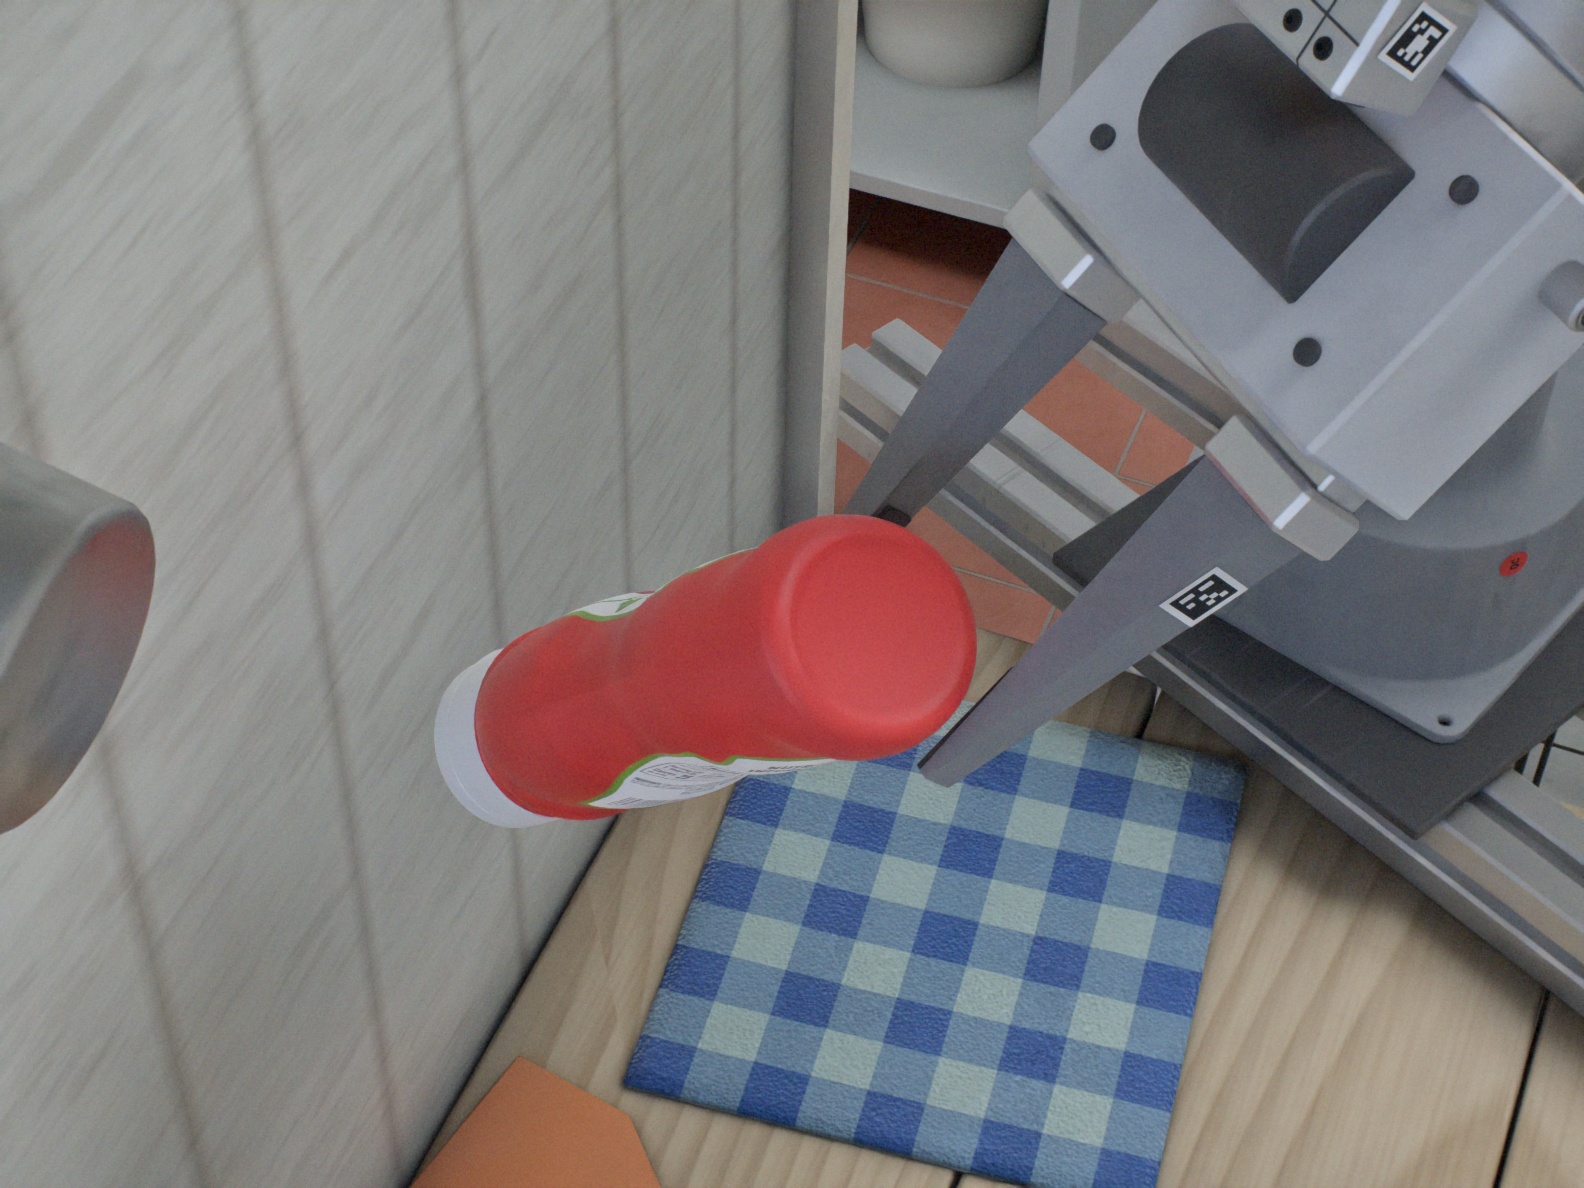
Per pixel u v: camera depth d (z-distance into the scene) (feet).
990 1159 3.132
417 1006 3.000
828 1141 3.155
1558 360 2.020
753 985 3.284
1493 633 3.373
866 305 8.137
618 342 3.003
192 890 2.377
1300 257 1.963
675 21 2.887
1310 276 1.983
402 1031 2.978
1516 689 3.433
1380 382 1.939
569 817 2.328
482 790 2.368
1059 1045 3.238
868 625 2.061
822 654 2.029
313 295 2.271
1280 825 3.477
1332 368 1.960
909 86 8.086
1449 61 1.949
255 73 2.073
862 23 8.288
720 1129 3.162
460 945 3.077
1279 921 3.377
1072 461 3.714
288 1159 2.769
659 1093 3.188
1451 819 3.318
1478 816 3.322
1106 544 3.584
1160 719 3.590
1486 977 3.329
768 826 3.444
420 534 2.630
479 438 2.702
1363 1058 3.247
